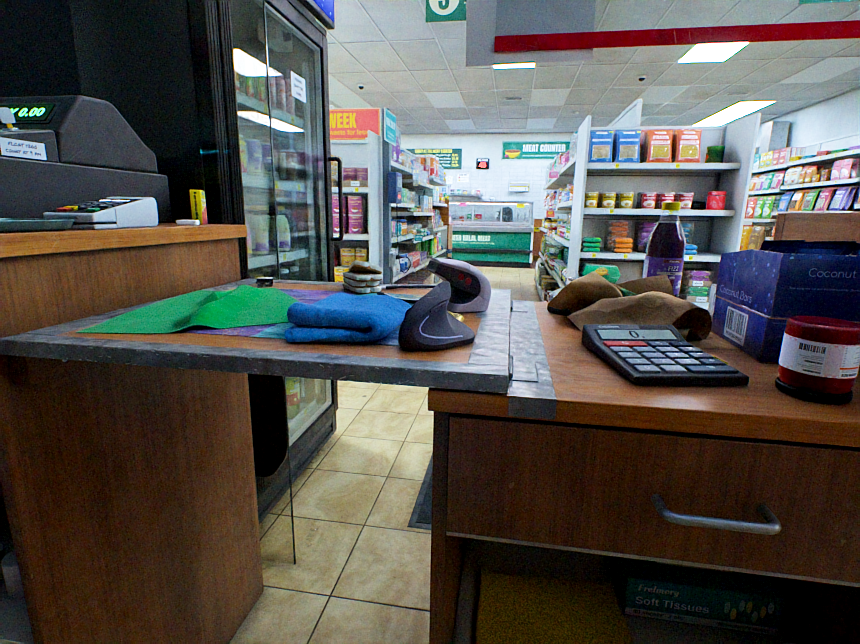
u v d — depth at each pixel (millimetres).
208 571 1045
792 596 762
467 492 519
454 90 7923
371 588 1322
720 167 2859
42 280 639
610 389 509
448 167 12335
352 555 1448
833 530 461
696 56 6029
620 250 3027
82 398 709
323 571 1382
